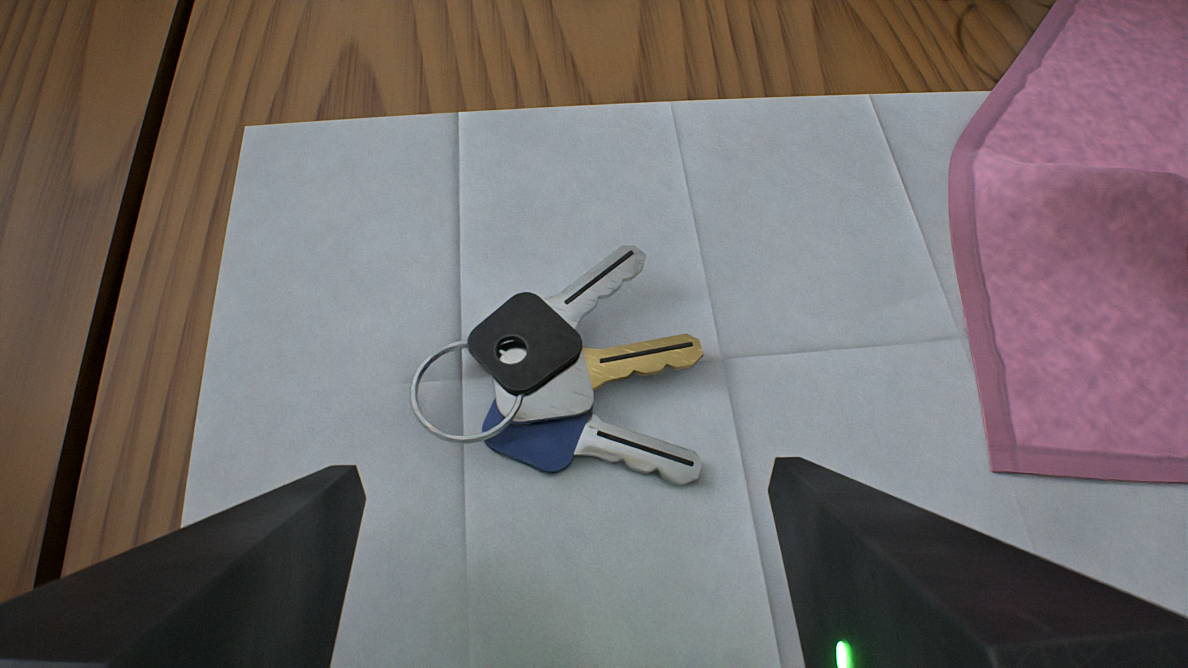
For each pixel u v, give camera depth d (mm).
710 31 266
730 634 169
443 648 165
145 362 196
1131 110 254
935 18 275
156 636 83
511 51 257
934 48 267
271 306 205
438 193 225
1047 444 192
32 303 203
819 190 231
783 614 171
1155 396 200
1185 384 202
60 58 250
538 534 178
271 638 114
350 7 266
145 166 236
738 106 247
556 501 182
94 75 246
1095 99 256
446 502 181
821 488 139
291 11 264
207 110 240
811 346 205
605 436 188
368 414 191
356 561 173
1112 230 219
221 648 98
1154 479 188
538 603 170
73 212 219
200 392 192
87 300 204
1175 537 182
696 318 208
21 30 257
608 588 173
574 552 176
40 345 197
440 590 171
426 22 263
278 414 190
